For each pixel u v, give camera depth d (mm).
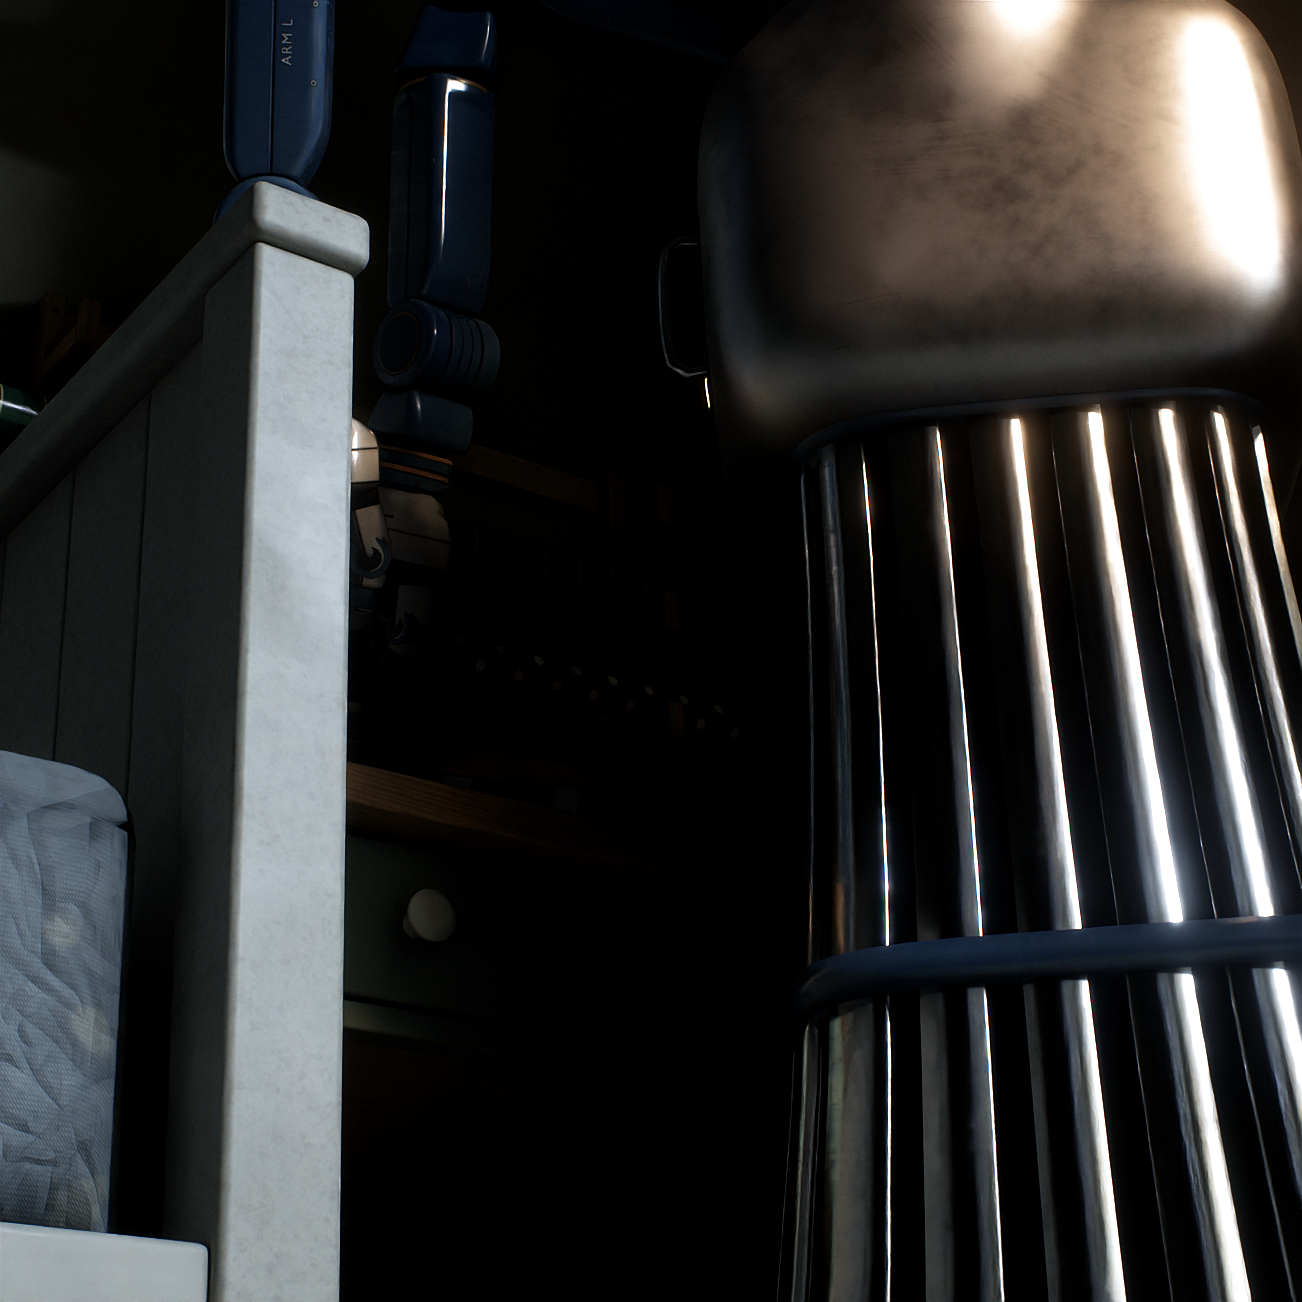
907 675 1245
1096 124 1326
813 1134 1173
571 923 1554
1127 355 1288
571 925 1553
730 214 1360
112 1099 809
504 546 2230
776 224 1332
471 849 1522
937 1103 1135
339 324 939
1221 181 1309
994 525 1276
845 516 1304
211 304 951
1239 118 1332
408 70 1789
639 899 1595
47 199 2193
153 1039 873
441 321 1736
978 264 1297
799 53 1376
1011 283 1292
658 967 1583
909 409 1307
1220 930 1154
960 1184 1114
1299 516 2029
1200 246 1291
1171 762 1228
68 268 2178
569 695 2218
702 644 2477
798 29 1385
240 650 856
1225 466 1288
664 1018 1570
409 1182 1856
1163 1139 1112
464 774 2214
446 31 1790
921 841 1201
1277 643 1246
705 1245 2111
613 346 2564
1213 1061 1151
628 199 2666
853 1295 1105
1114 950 1154
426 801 1476
